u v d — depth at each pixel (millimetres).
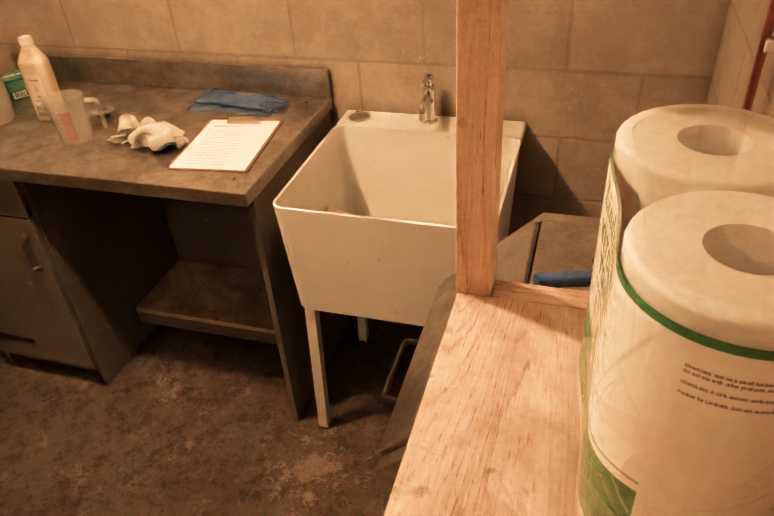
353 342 2510
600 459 386
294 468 2067
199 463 2102
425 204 2093
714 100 1689
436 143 1973
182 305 2488
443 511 465
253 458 2106
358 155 2068
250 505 1970
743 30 1453
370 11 1925
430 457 502
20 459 2153
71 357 2334
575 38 1810
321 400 2106
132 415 2278
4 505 2017
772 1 1086
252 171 1735
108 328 2361
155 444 2172
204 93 2189
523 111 1970
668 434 328
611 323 346
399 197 2106
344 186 2122
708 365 294
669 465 338
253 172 1730
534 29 1826
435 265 1632
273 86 2133
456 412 535
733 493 333
